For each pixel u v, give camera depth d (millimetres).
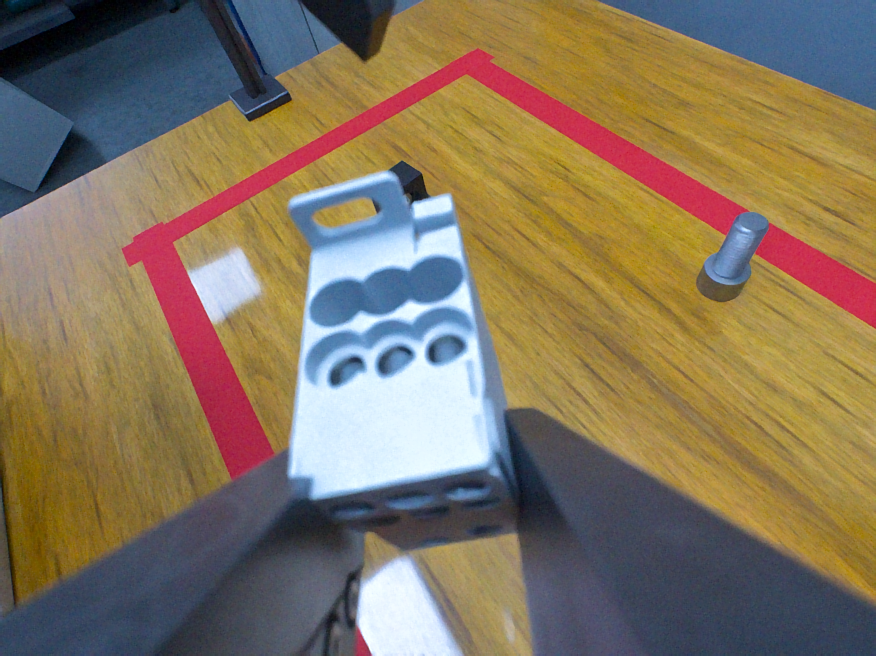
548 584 56
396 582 277
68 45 2770
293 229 452
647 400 310
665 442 295
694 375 314
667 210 391
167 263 455
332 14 86
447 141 484
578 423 310
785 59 695
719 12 738
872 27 591
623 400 313
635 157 429
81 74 2537
